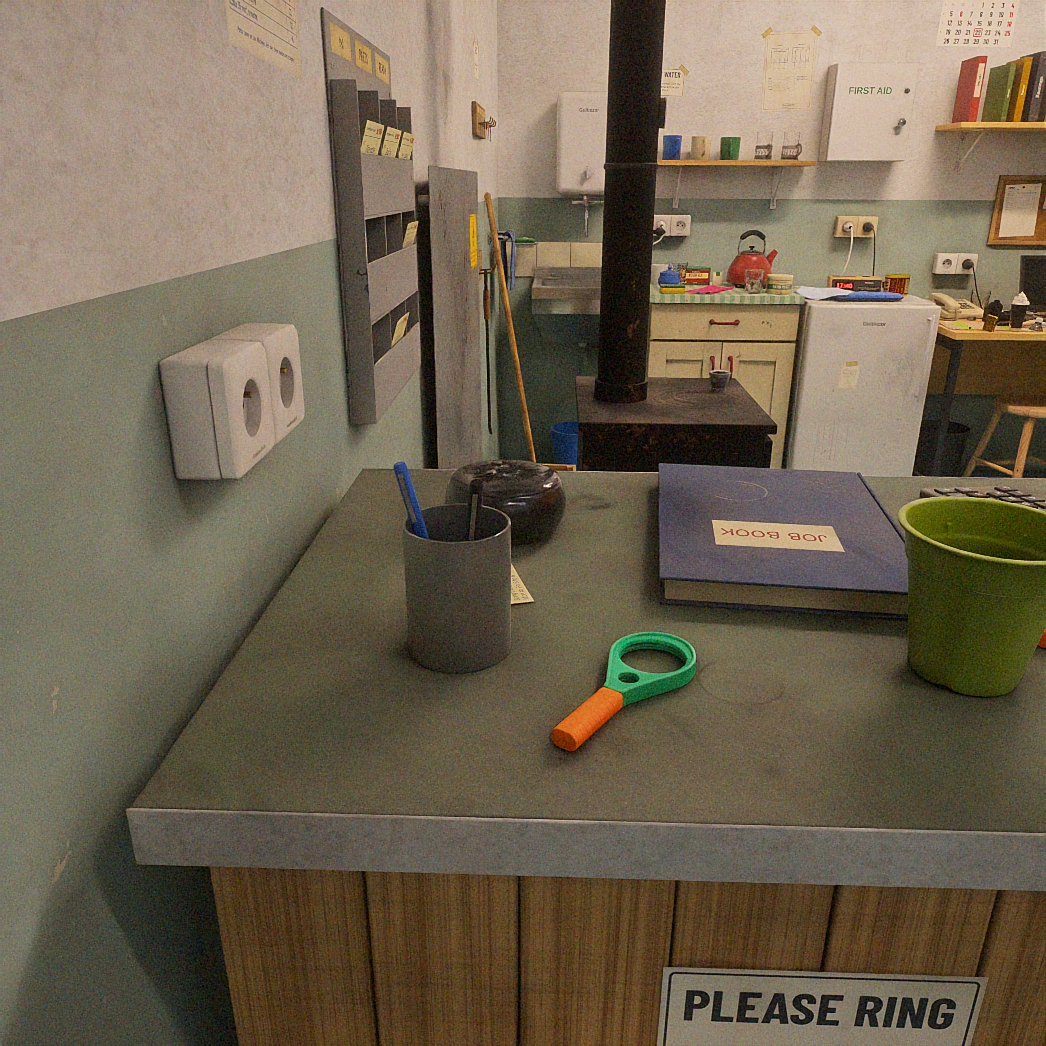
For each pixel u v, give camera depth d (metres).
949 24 3.483
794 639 0.660
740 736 0.544
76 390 0.480
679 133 3.663
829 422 3.523
